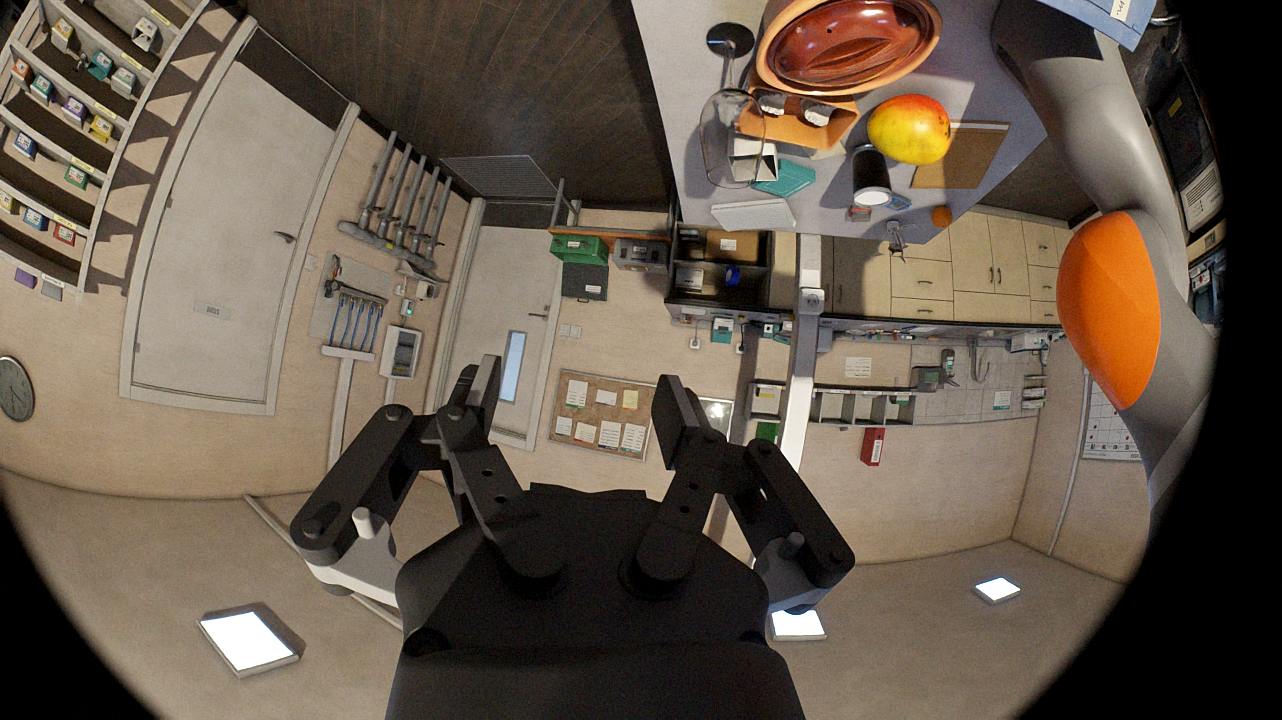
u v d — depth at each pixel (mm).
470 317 3479
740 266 2315
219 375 1481
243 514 1308
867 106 529
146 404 996
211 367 1436
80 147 625
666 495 86
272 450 1759
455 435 103
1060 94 185
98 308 787
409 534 1946
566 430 2844
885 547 1822
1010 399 1776
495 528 68
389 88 2120
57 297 458
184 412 1221
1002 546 1245
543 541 67
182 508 984
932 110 407
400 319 2965
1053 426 1342
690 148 797
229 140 1491
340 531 61
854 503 2051
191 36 1092
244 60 1458
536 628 52
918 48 314
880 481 2037
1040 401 1548
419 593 54
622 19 1444
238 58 1417
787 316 1070
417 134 2668
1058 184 1284
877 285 1993
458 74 1947
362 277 2564
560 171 2938
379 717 471
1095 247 142
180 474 1094
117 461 717
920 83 433
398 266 2918
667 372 2786
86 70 543
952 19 303
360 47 1743
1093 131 147
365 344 2603
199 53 1175
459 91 2103
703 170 874
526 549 64
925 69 404
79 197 663
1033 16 185
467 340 3418
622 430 2732
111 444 714
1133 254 91
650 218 3188
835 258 2125
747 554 2169
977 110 419
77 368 613
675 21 482
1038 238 1597
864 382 2321
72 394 548
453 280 3539
